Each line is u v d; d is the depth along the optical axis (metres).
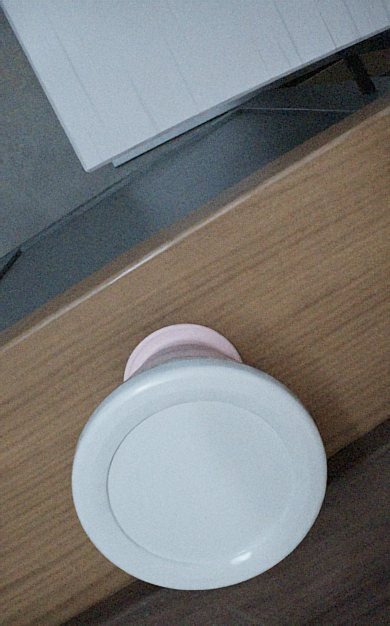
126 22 0.257
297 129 0.587
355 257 0.313
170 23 0.258
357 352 0.327
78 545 0.348
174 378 0.219
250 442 0.230
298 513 0.236
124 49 0.260
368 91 0.496
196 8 0.257
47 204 1.186
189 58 0.263
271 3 0.258
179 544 0.240
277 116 0.746
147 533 0.238
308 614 0.344
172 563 0.240
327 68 1.058
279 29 0.261
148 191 0.799
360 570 0.338
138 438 0.227
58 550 0.348
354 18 0.261
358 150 0.300
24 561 0.349
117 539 0.235
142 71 0.263
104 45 0.259
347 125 0.309
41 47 0.258
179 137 1.168
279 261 0.312
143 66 0.262
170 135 1.153
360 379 0.331
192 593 0.335
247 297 0.316
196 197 0.566
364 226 0.310
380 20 0.262
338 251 0.312
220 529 0.239
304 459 0.230
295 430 0.227
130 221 0.664
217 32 0.260
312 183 0.303
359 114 0.317
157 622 0.339
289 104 0.712
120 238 0.605
